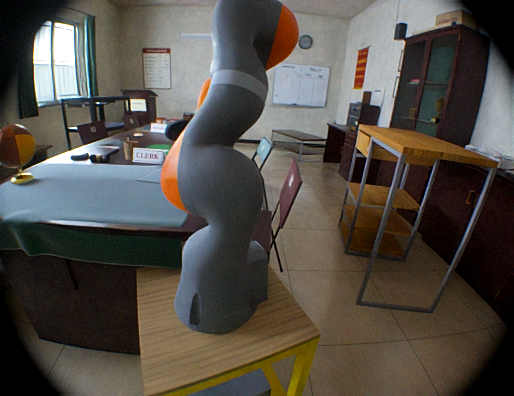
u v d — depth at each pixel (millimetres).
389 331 1299
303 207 2773
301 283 1634
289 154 5273
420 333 1283
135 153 1368
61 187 967
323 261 1874
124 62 5210
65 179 1054
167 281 753
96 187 993
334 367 1100
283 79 5533
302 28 5120
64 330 1007
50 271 865
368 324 1344
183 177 491
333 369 1091
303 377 692
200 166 481
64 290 905
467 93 1938
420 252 2063
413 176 2456
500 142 1793
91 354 1037
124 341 1037
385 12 3589
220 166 478
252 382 795
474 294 1574
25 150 922
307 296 1528
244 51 512
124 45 5062
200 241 564
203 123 516
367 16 4228
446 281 1314
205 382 501
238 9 505
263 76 539
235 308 609
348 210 2161
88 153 1445
